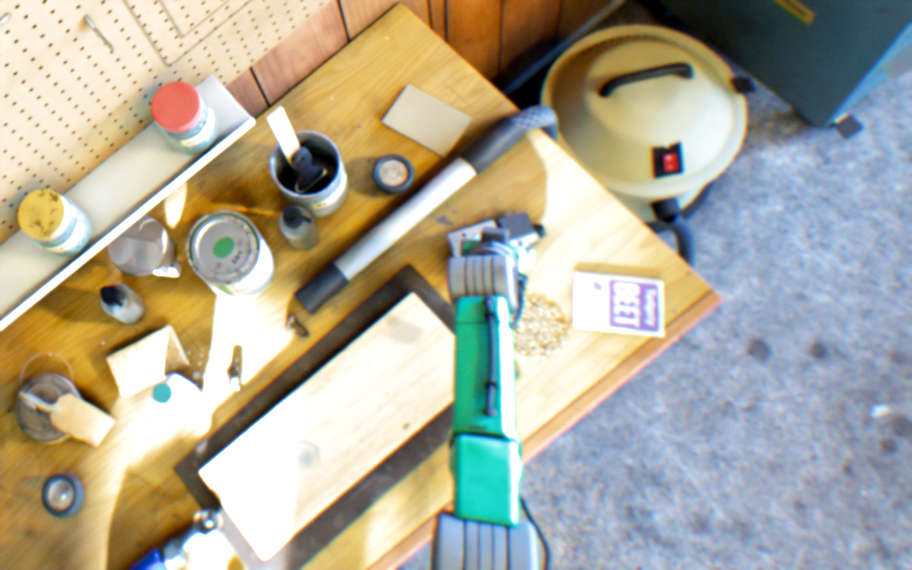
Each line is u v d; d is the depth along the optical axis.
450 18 1.965
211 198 1.742
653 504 2.143
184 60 1.432
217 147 1.446
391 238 1.597
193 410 1.606
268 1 1.450
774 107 2.356
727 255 2.273
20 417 1.651
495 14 2.089
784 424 2.126
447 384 1.503
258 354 1.623
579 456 2.216
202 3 1.353
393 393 1.521
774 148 2.324
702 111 1.969
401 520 1.476
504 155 1.622
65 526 1.614
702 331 2.233
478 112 1.660
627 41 2.070
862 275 2.182
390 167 1.632
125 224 1.452
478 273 1.286
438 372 1.513
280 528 1.499
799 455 2.099
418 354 1.530
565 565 2.150
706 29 2.301
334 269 1.598
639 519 2.141
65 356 1.717
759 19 2.103
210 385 1.628
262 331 1.634
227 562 1.525
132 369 1.645
